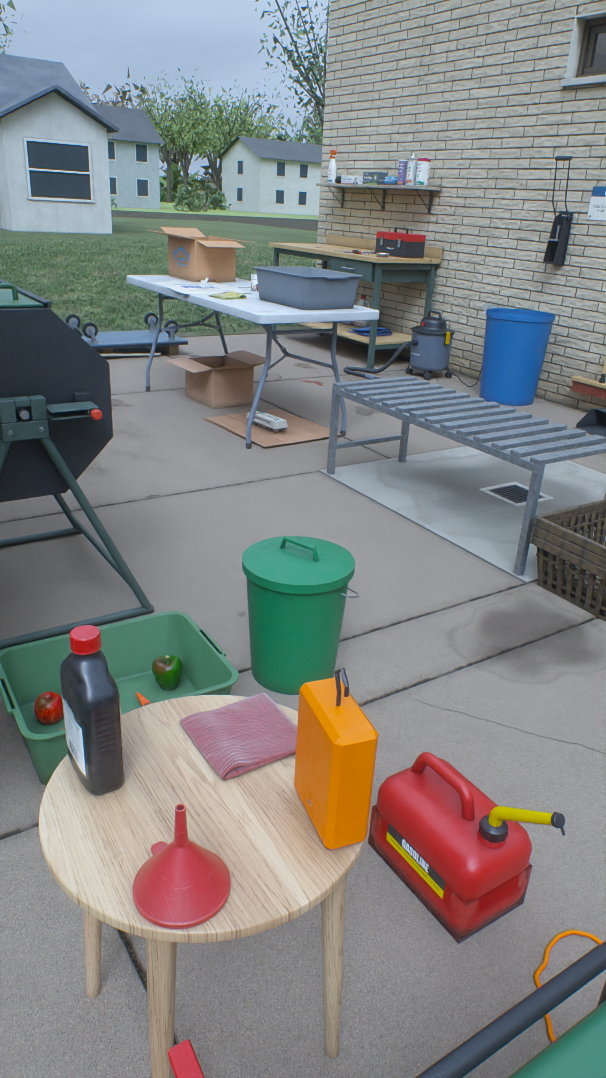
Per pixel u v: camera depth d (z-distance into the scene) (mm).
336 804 923
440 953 1393
